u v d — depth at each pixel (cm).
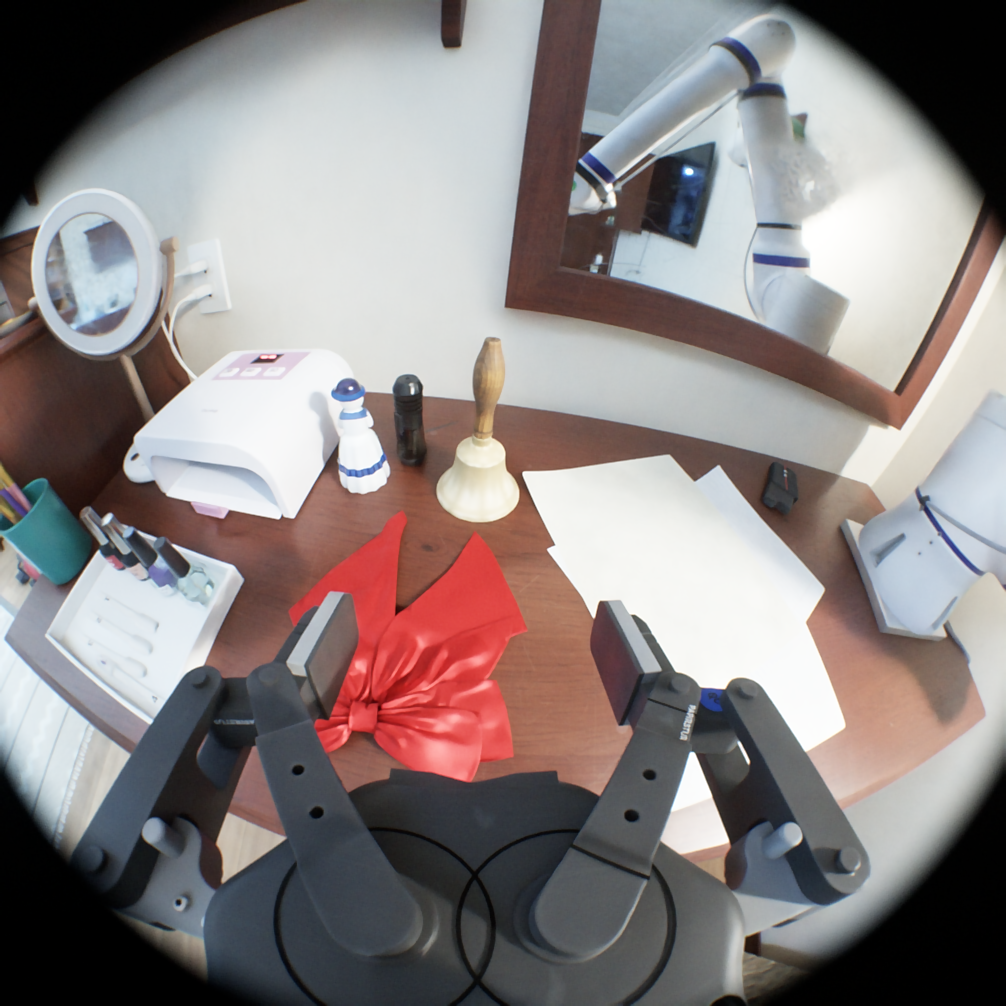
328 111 22.0
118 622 19.6
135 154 18.7
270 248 33.9
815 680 23.6
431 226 33.4
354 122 23.5
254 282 37.1
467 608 27.4
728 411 47.1
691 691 7.1
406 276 38.0
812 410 44.0
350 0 11.8
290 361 35.1
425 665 24.0
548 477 39.0
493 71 19.8
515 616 27.5
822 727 20.2
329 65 17.7
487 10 14.2
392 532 31.5
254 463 26.3
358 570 28.4
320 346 44.9
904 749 16.5
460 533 32.8
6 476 14.1
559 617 27.9
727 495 40.5
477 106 23.0
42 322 16.3
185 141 20.1
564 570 31.1
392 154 26.9
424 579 29.1
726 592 30.4
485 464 31.6
